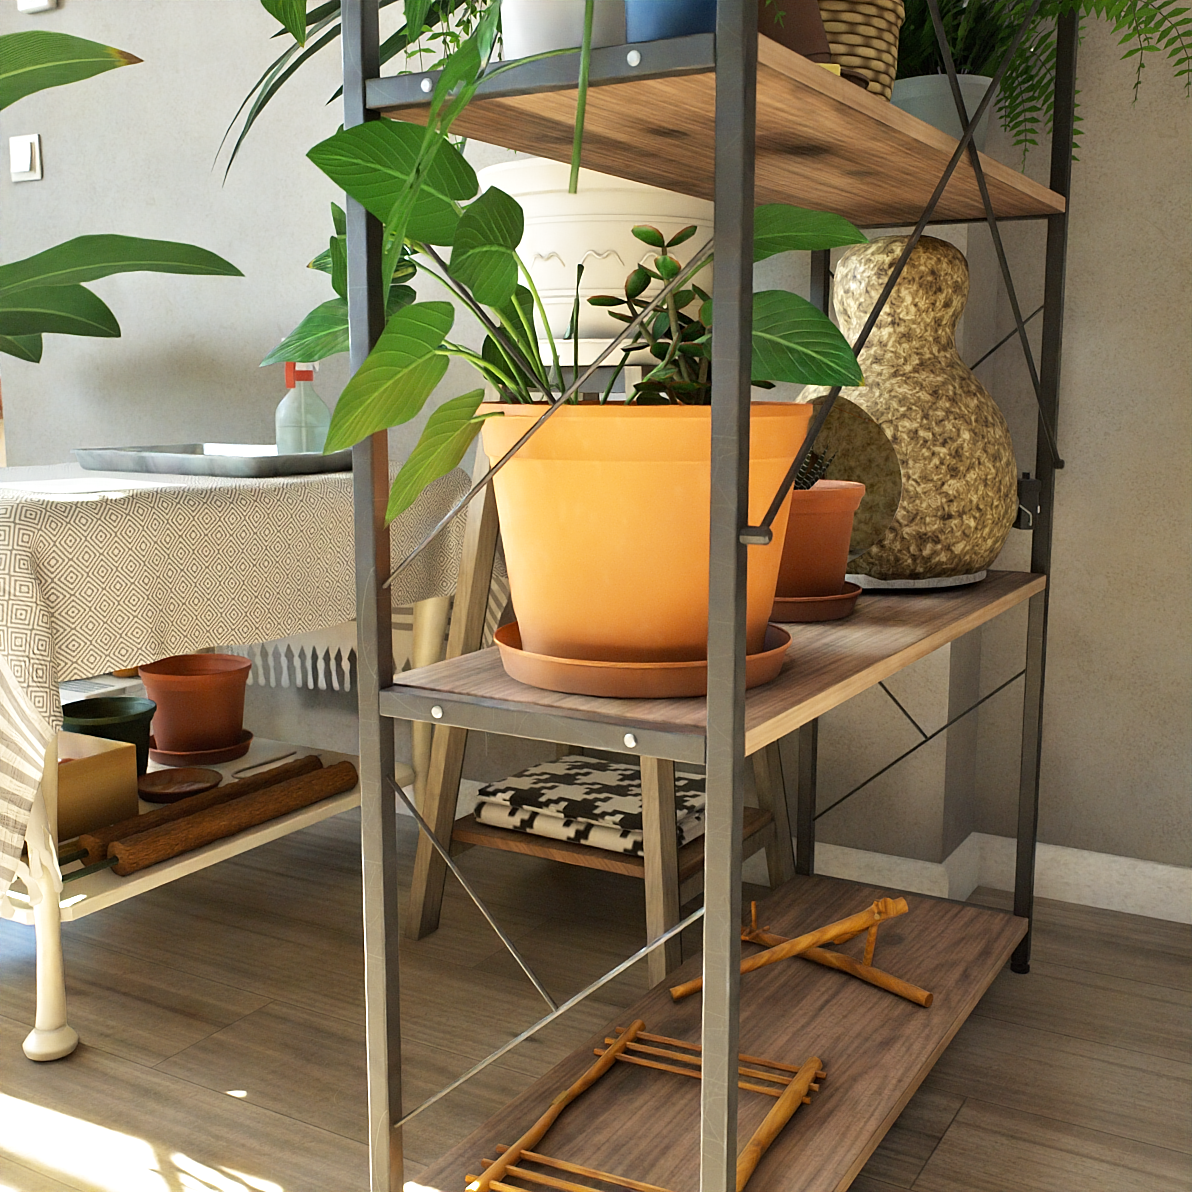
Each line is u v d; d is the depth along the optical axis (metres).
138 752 1.974
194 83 2.396
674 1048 1.372
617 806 1.779
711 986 0.914
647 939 1.647
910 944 1.626
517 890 2.002
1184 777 1.875
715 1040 0.918
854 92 0.979
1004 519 1.484
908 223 1.672
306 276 2.327
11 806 1.381
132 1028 1.574
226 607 1.616
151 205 2.486
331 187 2.276
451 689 1.021
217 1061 1.498
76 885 1.604
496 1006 1.631
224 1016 1.604
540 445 0.973
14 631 1.356
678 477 0.958
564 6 0.965
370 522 1.009
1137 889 1.911
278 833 1.824
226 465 1.863
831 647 1.185
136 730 1.964
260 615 1.662
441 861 1.832
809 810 1.839
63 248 2.008
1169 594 1.854
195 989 1.675
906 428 1.425
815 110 0.985
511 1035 1.558
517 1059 1.503
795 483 1.327
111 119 2.508
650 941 1.645
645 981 1.699
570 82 0.881
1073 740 1.944
